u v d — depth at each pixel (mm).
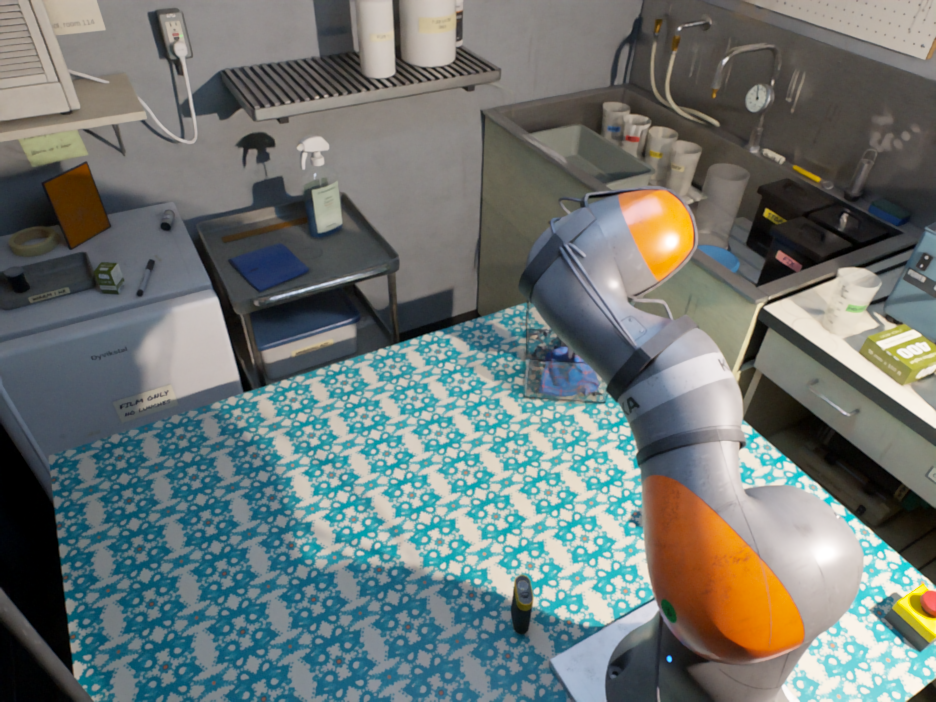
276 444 1369
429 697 1006
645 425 780
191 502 1257
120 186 1796
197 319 1535
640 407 783
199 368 1616
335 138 2014
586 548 1207
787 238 1641
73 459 1325
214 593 1121
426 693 1010
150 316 1477
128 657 1038
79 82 1589
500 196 2286
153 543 1189
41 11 1306
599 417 1453
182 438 1374
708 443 732
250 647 1055
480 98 2177
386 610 1107
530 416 1449
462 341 1632
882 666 1061
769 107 1896
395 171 2182
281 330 1839
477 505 1270
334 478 1308
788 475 1347
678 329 786
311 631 1077
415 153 2179
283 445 1368
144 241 1688
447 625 1091
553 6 2110
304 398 1470
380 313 2510
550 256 835
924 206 1664
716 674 818
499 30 2068
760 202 1857
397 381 1519
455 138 2220
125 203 1828
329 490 1287
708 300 1575
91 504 1247
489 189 2338
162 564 1159
